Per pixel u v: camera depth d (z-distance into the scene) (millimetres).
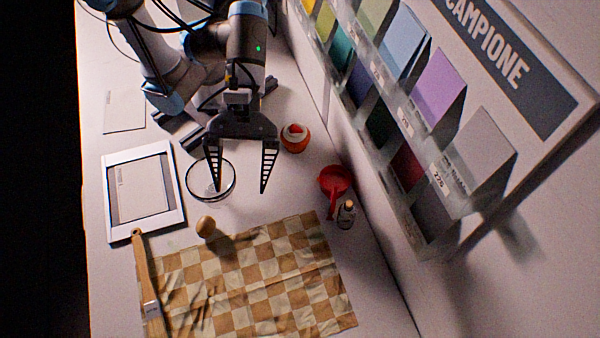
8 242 1822
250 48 599
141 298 810
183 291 817
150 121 1051
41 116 2209
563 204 338
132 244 872
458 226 505
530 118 337
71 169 2027
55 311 1662
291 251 862
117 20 699
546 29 307
